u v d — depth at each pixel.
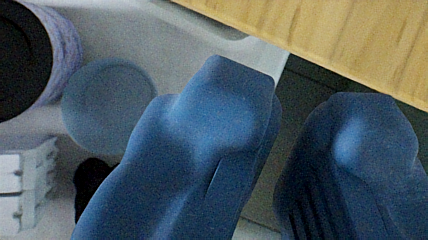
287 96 1.411
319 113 0.130
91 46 0.533
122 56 0.537
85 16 0.534
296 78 1.417
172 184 0.111
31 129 0.522
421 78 0.196
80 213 0.499
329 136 0.127
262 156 0.128
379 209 0.120
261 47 0.558
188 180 0.112
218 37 0.478
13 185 0.427
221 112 0.116
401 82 0.195
